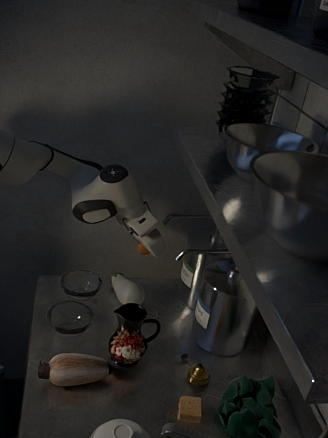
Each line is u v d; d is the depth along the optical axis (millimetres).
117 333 1189
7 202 1492
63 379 1094
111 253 1648
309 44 616
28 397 1089
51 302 1390
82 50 1309
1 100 1338
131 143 1464
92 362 1125
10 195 1482
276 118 1388
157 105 1419
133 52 1334
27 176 1105
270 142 1117
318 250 718
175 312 1437
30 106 1359
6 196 1481
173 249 1683
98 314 1376
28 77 1320
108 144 1453
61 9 1250
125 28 1299
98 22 1281
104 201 1207
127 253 1659
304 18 1145
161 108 1426
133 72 1360
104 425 937
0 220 1518
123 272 1696
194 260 1398
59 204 1525
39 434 1011
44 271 1639
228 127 1056
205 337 1293
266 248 790
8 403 1916
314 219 683
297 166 887
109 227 1597
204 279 1253
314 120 1177
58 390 1119
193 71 1387
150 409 1111
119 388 1151
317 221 683
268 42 710
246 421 1075
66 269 1650
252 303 1231
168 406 1127
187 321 1409
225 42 1207
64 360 1105
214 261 1370
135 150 1477
